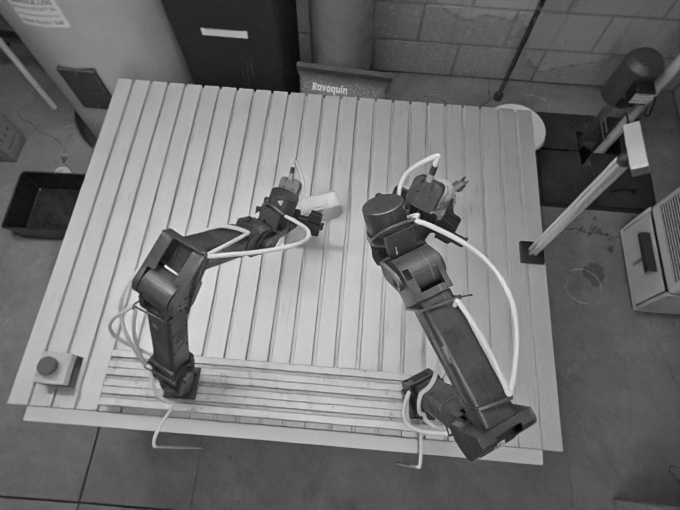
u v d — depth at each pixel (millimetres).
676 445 1745
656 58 1780
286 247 781
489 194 1302
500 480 1688
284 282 1193
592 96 2365
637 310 1885
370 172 1337
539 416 1086
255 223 958
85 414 1068
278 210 978
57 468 1680
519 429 684
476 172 1329
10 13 1493
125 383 1053
